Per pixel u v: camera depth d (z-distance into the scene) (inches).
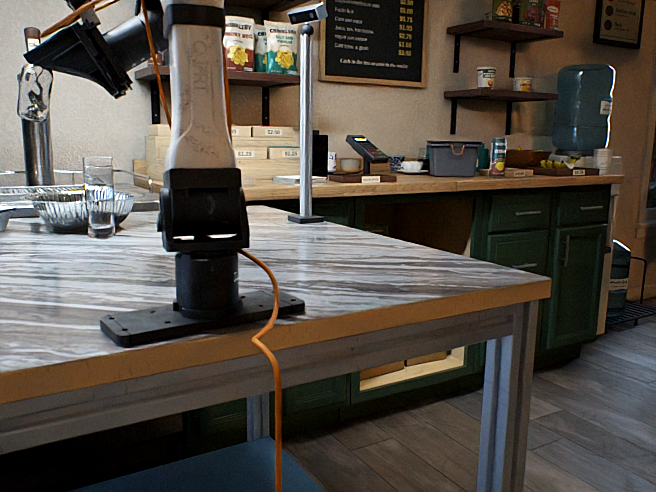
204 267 22.06
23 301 25.71
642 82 140.90
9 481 60.56
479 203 89.57
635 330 130.27
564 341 104.66
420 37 105.06
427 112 109.45
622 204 144.86
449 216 96.02
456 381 97.69
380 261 34.93
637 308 139.79
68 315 23.84
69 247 37.84
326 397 79.88
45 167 66.43
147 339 20.89
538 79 122.85
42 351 19.91
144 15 30.92
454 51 110.10
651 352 116.90
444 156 90.85
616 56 134.42
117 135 82.36
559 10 112.19
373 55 100.70
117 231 44.20
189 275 22.19
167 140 79.12
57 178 79.37
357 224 78.75
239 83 86.35
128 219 50.37
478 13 111.75
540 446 80.69
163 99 32.47
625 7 132.03
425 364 94.65
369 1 98.56
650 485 71.93
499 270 33.00
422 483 71.68
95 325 22.66
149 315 22.65
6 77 74.45
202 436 71.34
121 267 32.44
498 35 109.52
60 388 19.11
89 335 21.54
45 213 43.40
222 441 77.11
